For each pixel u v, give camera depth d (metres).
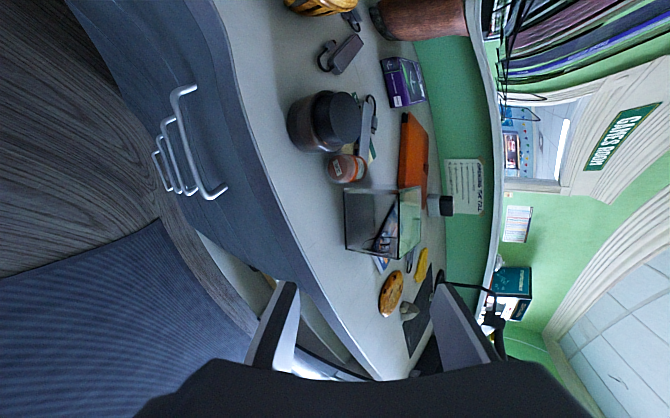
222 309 0.926
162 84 0.260
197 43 0.158
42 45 0.504
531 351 2.780
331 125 0.188
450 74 0.537
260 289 1.032
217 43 0.141
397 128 0.419
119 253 0.564
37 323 0.509
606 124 1.404
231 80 0.156
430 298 0.674
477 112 0.555
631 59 1.266
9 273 0.485
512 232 2.483
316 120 0.194
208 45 0.148
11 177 0.476
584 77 1.346
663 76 1.258
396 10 0.288
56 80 0.506
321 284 0.261
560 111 2.874
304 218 0.237
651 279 1.692
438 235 0.719
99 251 0.540
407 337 0.553
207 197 0.240
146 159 0.611
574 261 2.066
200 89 0.197
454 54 0.491
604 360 2.127
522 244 2.452
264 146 0.191
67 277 0.517
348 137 0.207
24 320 0.501
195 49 0.164
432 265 0.685
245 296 0.951
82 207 0.520
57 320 0.522
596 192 1.621
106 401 0.600
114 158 0.550
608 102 1.353
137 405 0.644
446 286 0.101
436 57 0.528
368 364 0.393
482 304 0.766
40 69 0.499
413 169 0.446
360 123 0.223
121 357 0.597
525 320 2.984
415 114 0.504
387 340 0.440
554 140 3.177
